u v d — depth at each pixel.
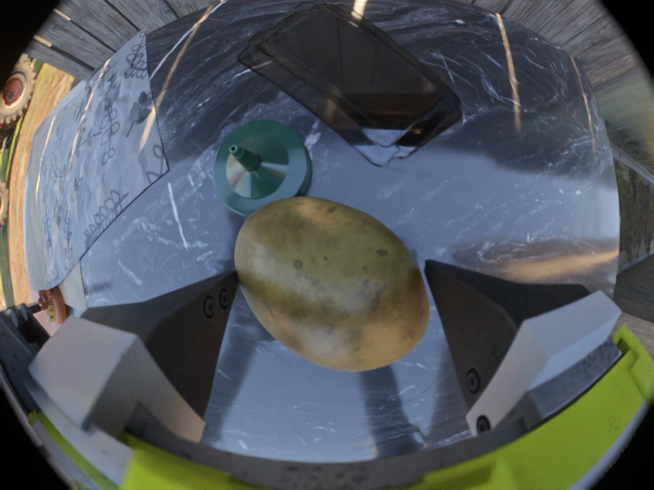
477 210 0.143
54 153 0.141
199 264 0.148
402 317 0.083
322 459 0.159
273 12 0.134
